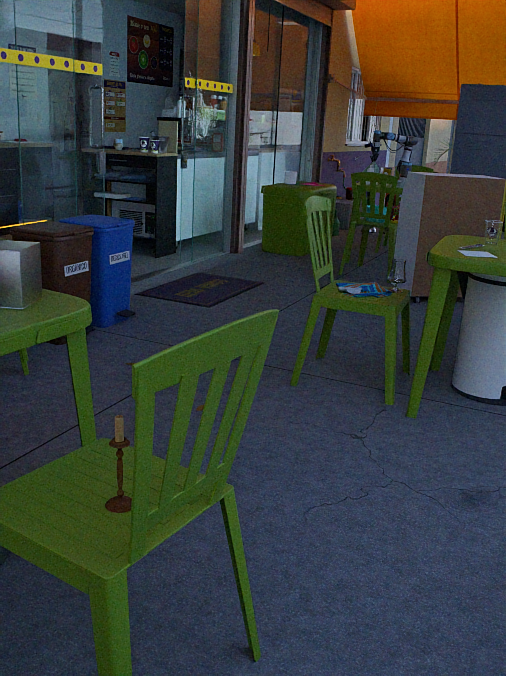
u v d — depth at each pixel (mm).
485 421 2851
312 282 5257
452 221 4615
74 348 1684
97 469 1429
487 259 2597
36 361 3274
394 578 1812
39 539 1180
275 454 2473
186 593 1713
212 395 1107
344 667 1497
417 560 1894
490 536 2024
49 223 3597
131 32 8804
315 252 3079
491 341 2980
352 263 6092
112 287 3828
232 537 1391
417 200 4621
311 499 2184
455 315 4516
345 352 3646
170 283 4962
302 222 6178
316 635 1591
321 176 8080
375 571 1837
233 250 6243
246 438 2587
